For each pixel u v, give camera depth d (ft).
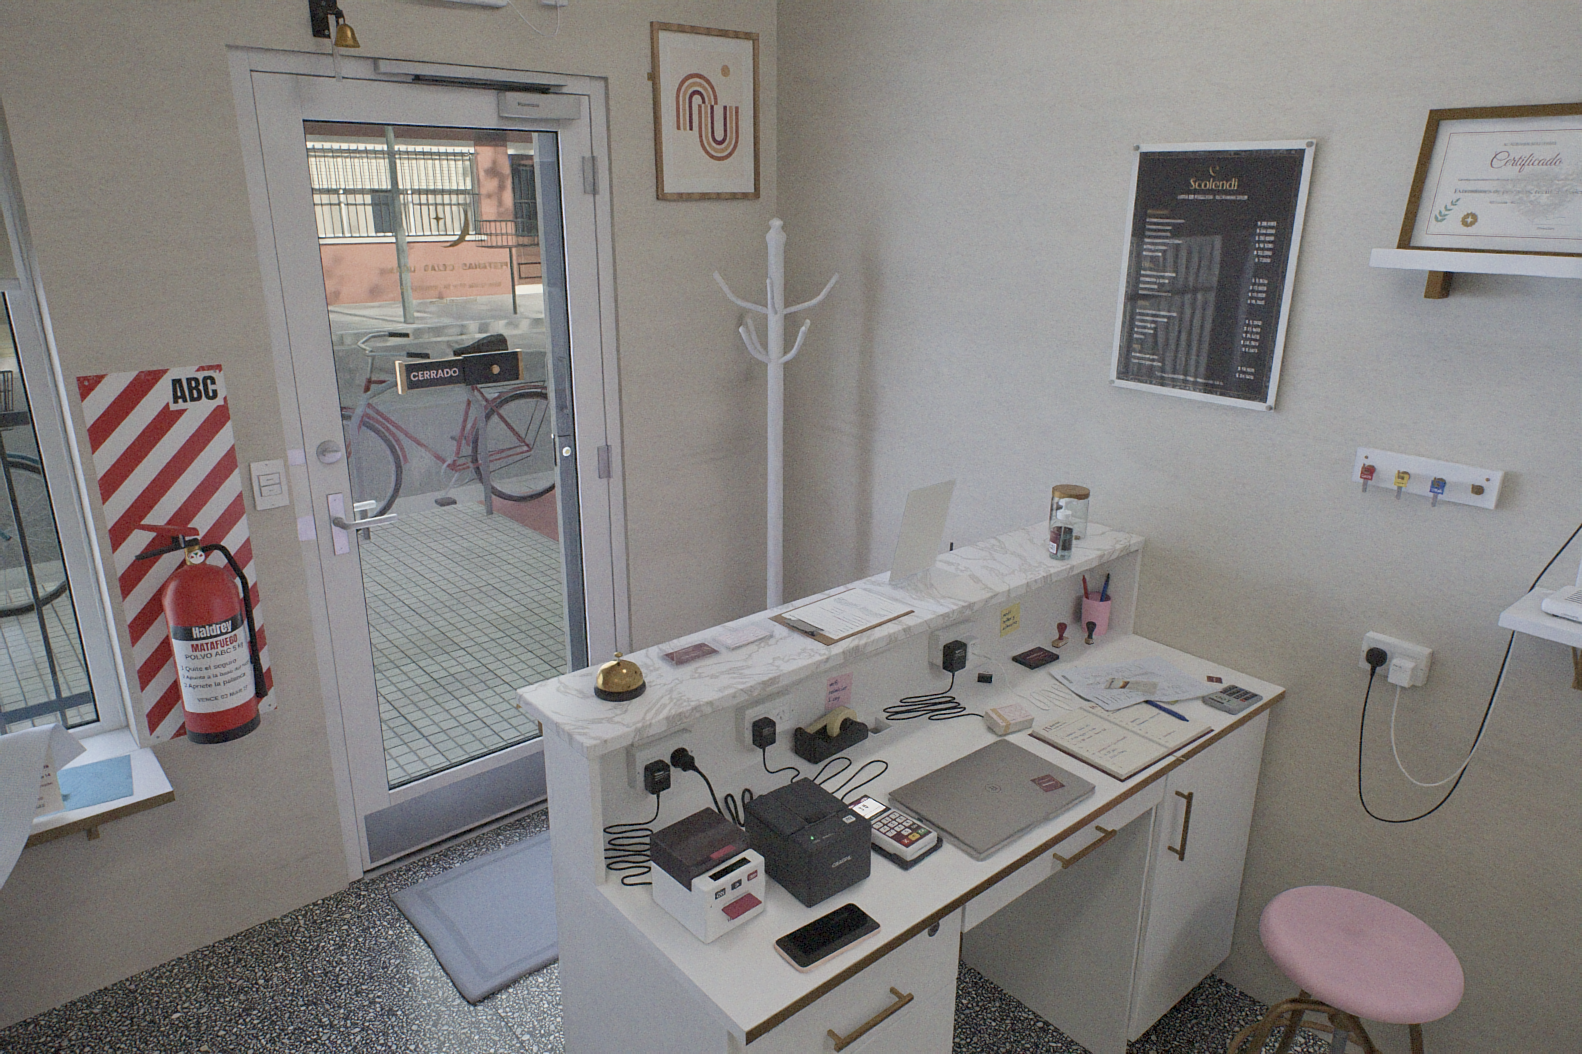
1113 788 6.193
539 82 8.651
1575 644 5.541
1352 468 6.822
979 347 8.967
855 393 10.252
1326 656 7.196
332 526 8.514
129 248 7.121
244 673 7.790
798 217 10.384
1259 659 7.573
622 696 5.425
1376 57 6.264
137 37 6.878
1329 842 7.444
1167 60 7.232
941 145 8.857
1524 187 5.760
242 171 7.447
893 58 9.071
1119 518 8.236
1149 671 7.673
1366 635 6.868
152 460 7.504
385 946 8.609
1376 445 6.683
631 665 5.509
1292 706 7.453
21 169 6.654
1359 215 6.499
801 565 11.438
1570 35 5.564
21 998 7.808
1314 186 6.665
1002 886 5.653
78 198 6.876
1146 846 6.896
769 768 6.362
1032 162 8.209
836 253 10.074
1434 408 6.390
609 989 5.398
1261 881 7.914
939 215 9.020
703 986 4.639
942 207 8.978
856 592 6.889
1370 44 6.275
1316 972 6.004
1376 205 6.416
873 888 5.292
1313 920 6.387
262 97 7.488
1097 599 8.394
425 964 8.416
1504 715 6.431
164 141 7.106
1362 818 7.229
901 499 10.052
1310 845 7.558
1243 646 7.648
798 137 10.162
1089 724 6.836
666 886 5.037
